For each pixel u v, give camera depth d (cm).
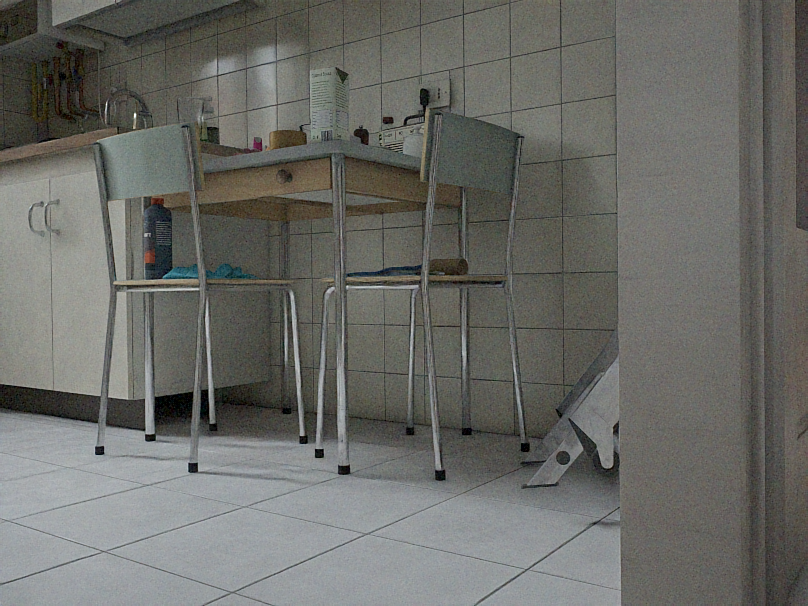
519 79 214.7
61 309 244.5
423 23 232.9
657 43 82.5
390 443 208.6
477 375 224.2
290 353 267.2
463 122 175.2
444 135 171.8
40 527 137.9
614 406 136.6
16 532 135.2
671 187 81.9
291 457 192.7
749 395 81.5
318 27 257.1
